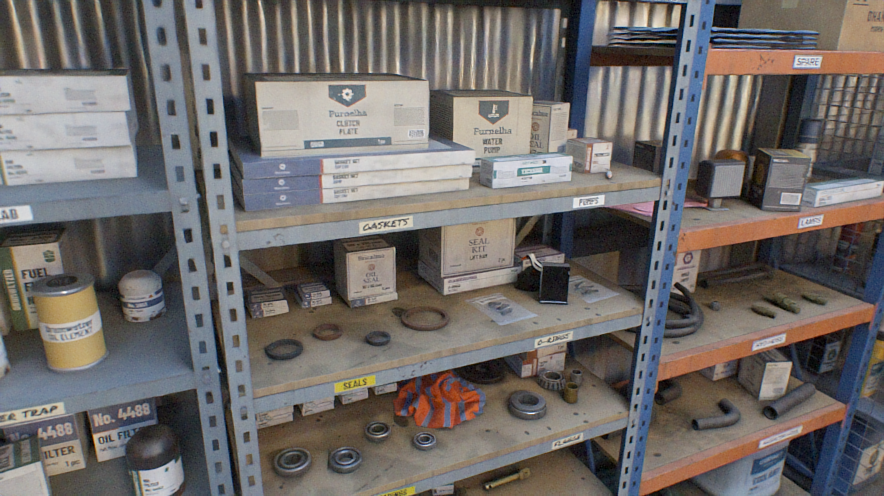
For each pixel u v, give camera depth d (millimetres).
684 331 1692
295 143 1087
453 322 1362
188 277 971
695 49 1278
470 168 1197
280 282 1530
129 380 999
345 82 1087
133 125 1061
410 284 1565
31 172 940
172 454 1153
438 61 1645
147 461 1121
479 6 1634
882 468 2453
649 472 1723
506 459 1423
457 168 1186
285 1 1429
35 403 934
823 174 2123
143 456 1117
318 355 1209
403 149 1170
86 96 932
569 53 1649
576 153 1404
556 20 1762
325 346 1244
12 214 843
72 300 986
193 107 1413
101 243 1413
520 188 1240
